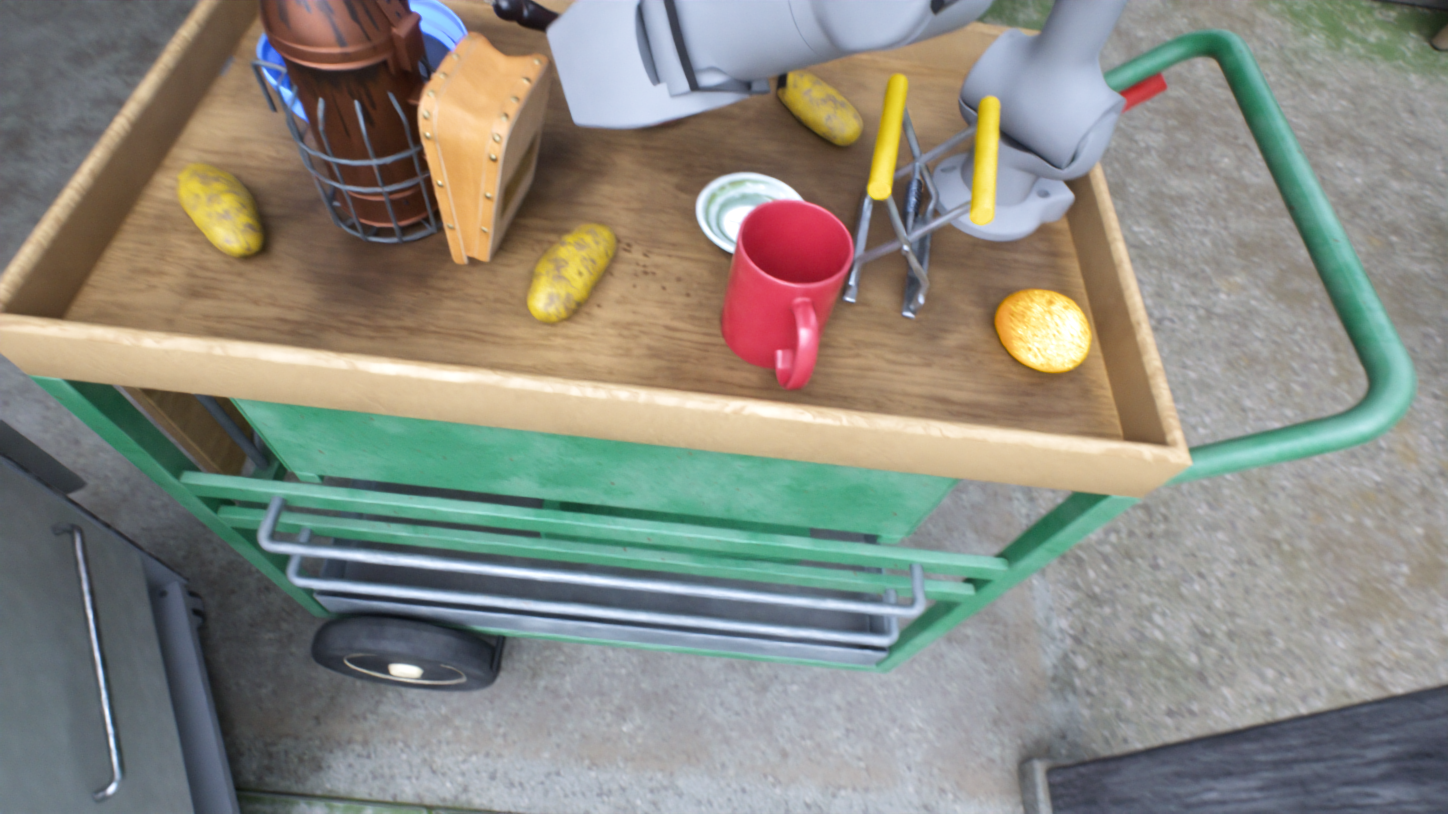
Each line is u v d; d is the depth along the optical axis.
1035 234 0.677
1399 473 1.566
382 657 1.013
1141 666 1.303
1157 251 1.842
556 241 0.619
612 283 0.602
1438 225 1.995
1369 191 2.042
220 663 1.166
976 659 1.281
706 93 0.450
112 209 0.573
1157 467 0.519
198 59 0.652
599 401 0.500
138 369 0.509
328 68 0.473
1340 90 2.282
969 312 0.621
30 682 0.688
